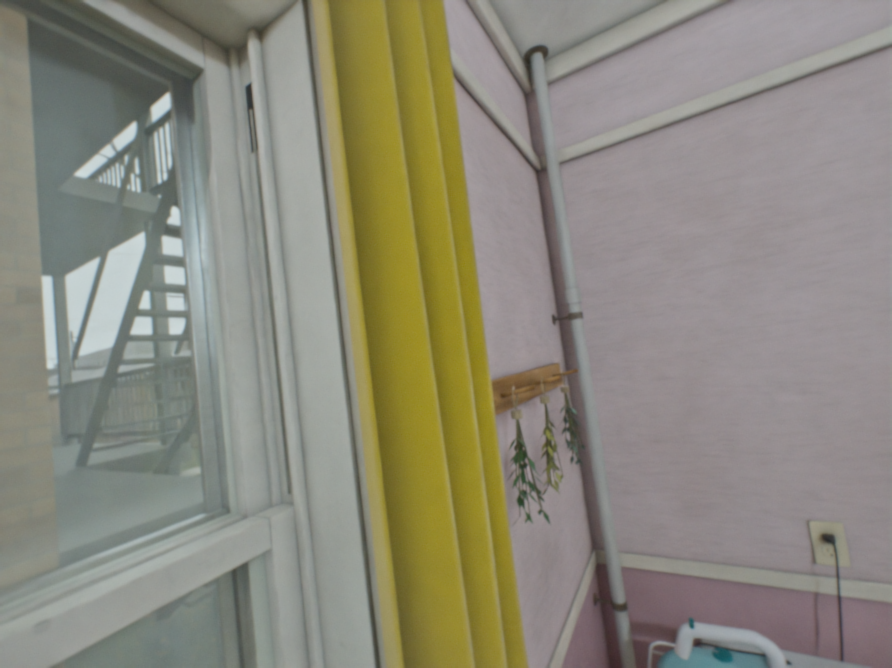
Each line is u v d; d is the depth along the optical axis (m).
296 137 0.518
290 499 0.527
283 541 0.490
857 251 1.031
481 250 0.902
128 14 0.467
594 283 1.354
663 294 1.252
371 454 0.402
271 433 0.536
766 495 1.126
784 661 0.892
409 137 0.508
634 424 1.295
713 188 1.185
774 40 1.113
